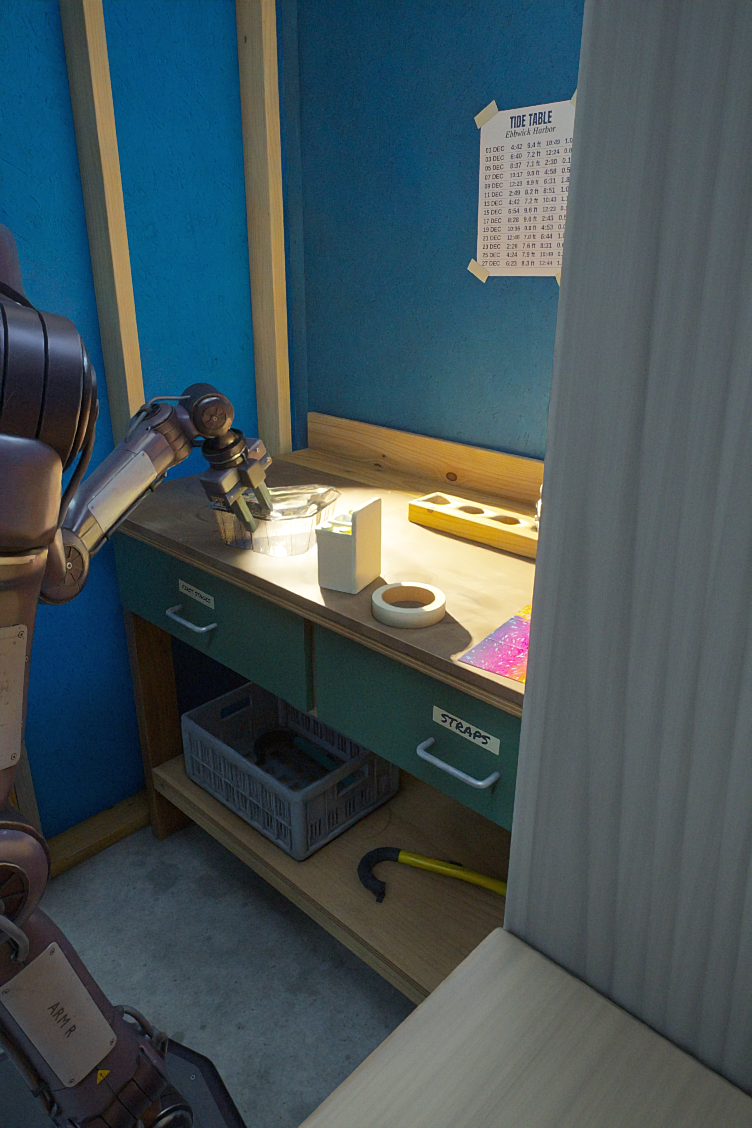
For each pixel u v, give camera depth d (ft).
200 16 5.289
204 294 5.869
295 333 6.379
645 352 0.272
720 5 0.229
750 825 0.293
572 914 0.369
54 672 5.785
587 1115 0.312
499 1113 0.313
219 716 5.951
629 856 0.337
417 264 5.335
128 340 5.212
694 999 0.333
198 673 6.804
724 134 0.237
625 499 0.292
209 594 4.576
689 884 0.319
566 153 4.404
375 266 5.595
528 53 4.406
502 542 4.364
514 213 4.725
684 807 0.311
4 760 1.543
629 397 0.280
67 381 1.377
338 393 6.210
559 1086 0.323
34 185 4.809
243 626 4.413
